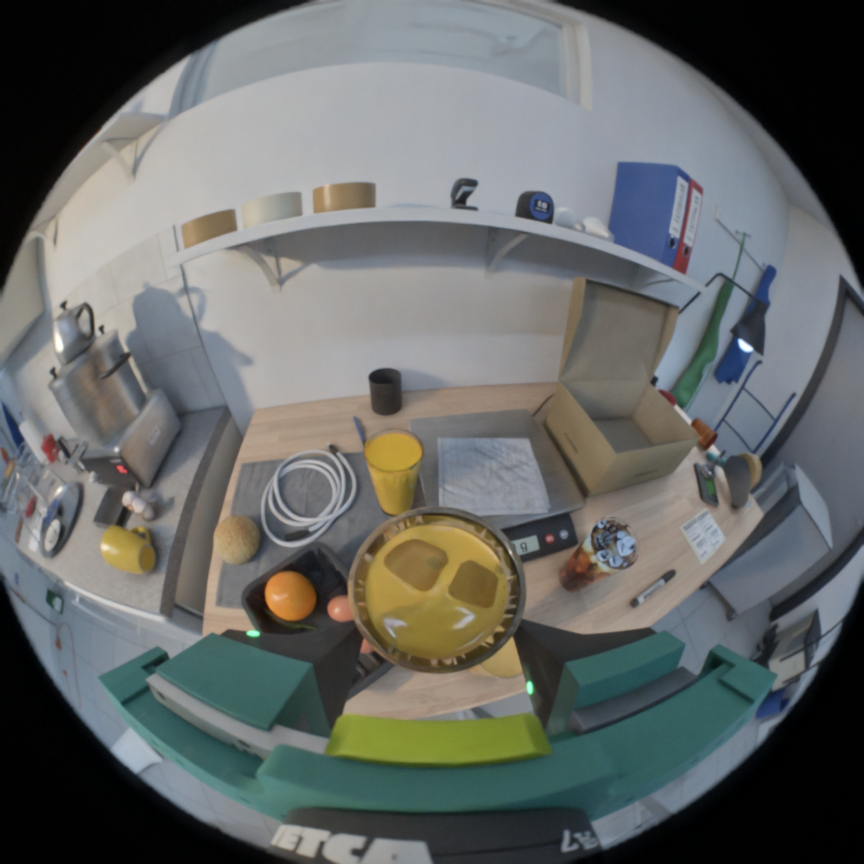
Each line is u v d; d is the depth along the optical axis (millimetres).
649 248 421
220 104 152
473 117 321
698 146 250
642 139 309
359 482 557
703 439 651
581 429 548
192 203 309
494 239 539
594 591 393
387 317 641
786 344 708
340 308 598
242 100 171
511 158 399
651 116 233
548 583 412
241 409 713
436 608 110
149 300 406
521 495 491
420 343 709
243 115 205
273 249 455
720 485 555
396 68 207
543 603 386
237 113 194
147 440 441
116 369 311
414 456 423
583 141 352
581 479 556
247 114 207
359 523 489
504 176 432
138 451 407
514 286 637
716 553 403
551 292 661
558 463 556
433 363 759
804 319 496
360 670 299
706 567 384
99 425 312
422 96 273
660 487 561
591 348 582
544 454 574
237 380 649
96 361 273
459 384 825
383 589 115
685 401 962
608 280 647
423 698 277
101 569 264
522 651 87
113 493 383
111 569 276
